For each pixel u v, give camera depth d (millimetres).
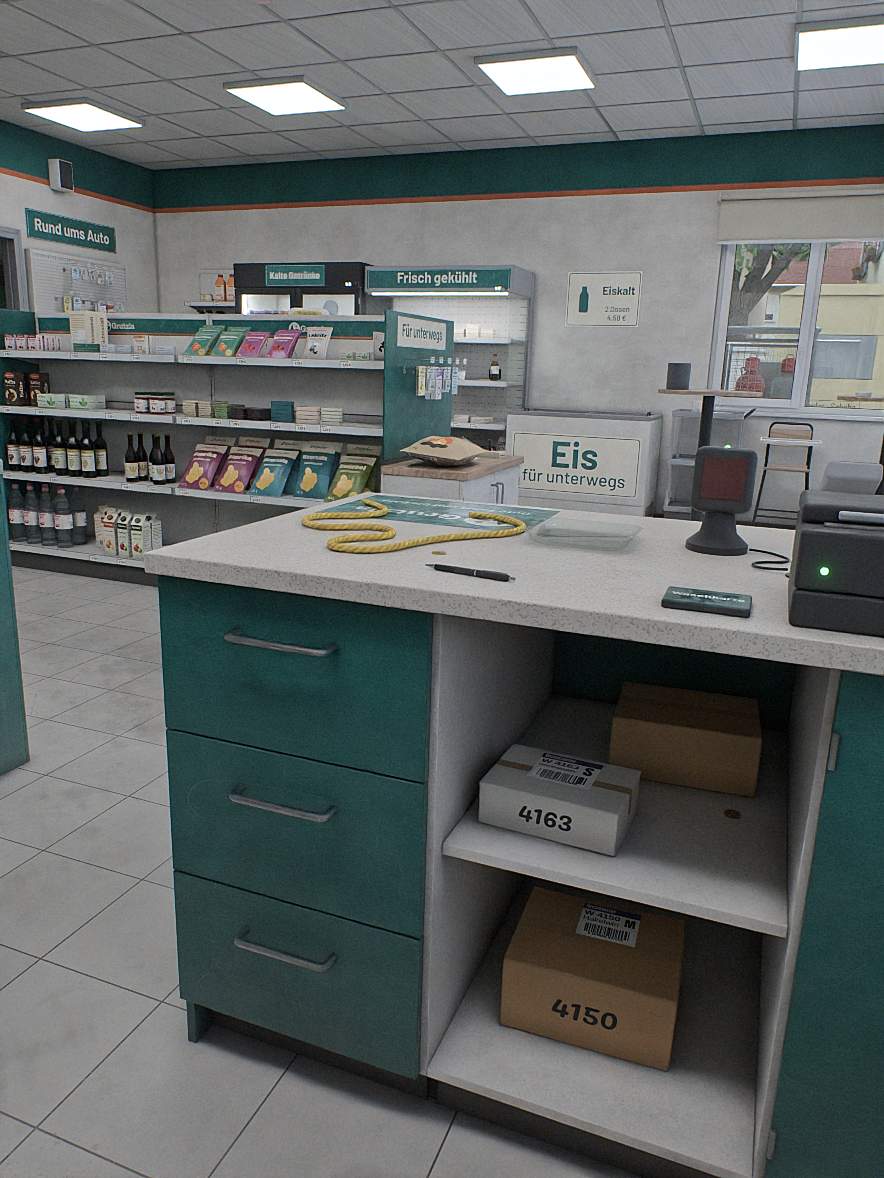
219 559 1233
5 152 6516
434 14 4273
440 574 1186
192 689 1313
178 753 1353
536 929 1463
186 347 4573
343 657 1200
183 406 4324
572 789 1296
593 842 1252
